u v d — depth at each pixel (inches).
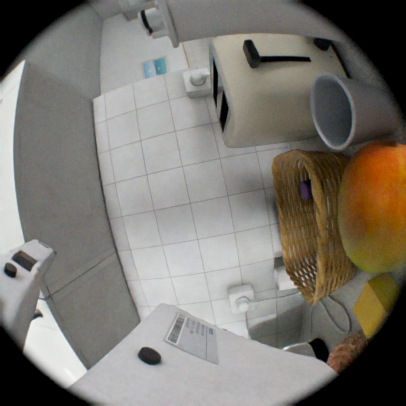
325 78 5.66
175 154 21.35
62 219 14.67
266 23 3.86
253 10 3.42
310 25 3.59
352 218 5.38
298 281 14.21
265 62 7.43
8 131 9.62
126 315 20.59
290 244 17.01
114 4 105.65
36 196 11.92
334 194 9.33
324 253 9.43
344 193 5.90
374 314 5.78
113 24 122.17
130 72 124.54
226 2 3.25
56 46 68.38
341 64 6.73
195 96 20.44
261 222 20.98
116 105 21.59
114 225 22.63
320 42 6.37
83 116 19.76
